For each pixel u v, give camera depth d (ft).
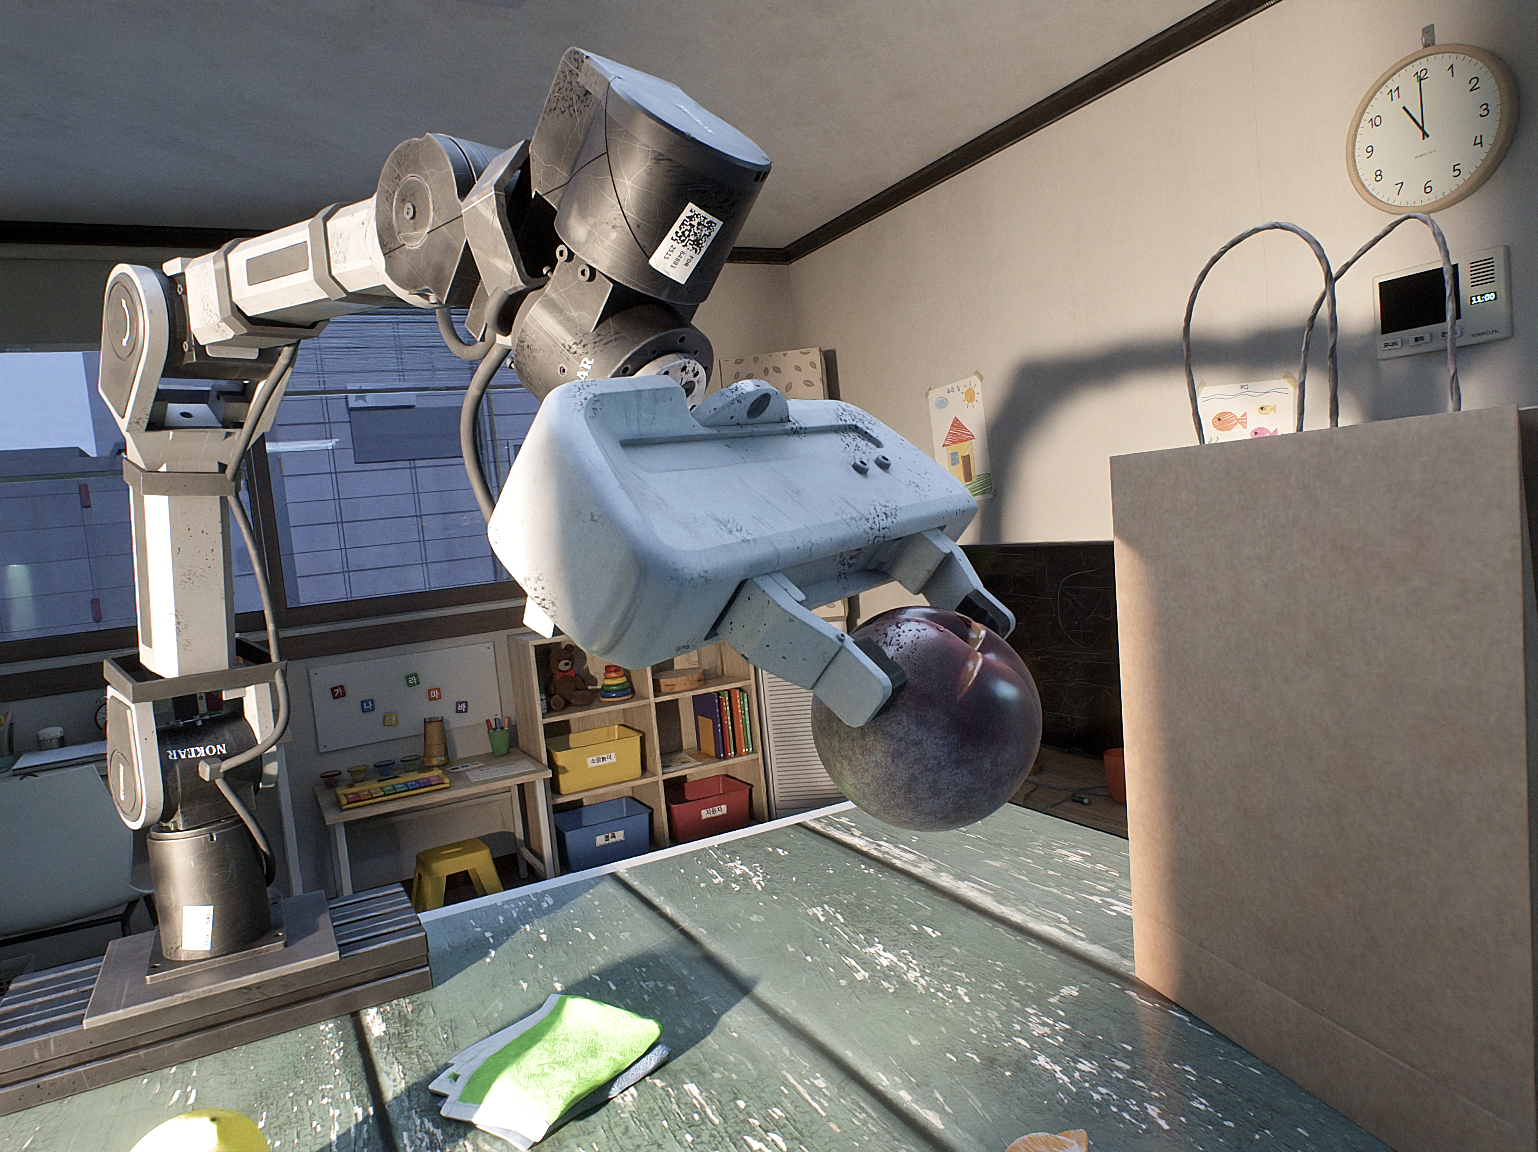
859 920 2.369
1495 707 1.216
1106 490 9.083
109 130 7.697
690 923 2.450
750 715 12.072
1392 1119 1.412
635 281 1.094
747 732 12.038
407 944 2.200
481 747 11.657
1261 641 1.571
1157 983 1.909
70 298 9.667
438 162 1.202
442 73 7.308
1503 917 1.228
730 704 12.142
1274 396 7.535
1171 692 1.793
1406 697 1.331
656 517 0.854
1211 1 7.388
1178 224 8.093
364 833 11.078
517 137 8.627
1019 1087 1.651
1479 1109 1.282
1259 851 1.615
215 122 7.743
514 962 2.328
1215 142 7.718
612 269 1.088
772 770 12.309
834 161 10.039
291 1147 1.687
